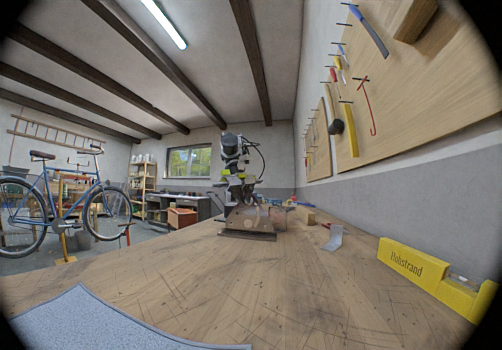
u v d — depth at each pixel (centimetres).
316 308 13.0
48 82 82.0
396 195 27.6
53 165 182.4
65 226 70.7
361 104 40.5
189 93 199.1
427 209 16.3
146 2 54.4
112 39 82.3
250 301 15.8
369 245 29.2
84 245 121.3
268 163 315.9
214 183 45.0
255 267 25.8
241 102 254.6
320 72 83.3
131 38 82.9
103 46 85.3
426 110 14.0
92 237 166.0
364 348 5.2
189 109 274.5
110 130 313.7
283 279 21.1
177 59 141.5
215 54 140.8
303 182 198.1
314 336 8.7
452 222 9.4
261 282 20.5
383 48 17.9
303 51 117.1
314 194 131.3
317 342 7.9
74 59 76.2
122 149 411.1
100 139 322.5
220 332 10.2
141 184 362.6
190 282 19.2
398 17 8.2
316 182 125.3
